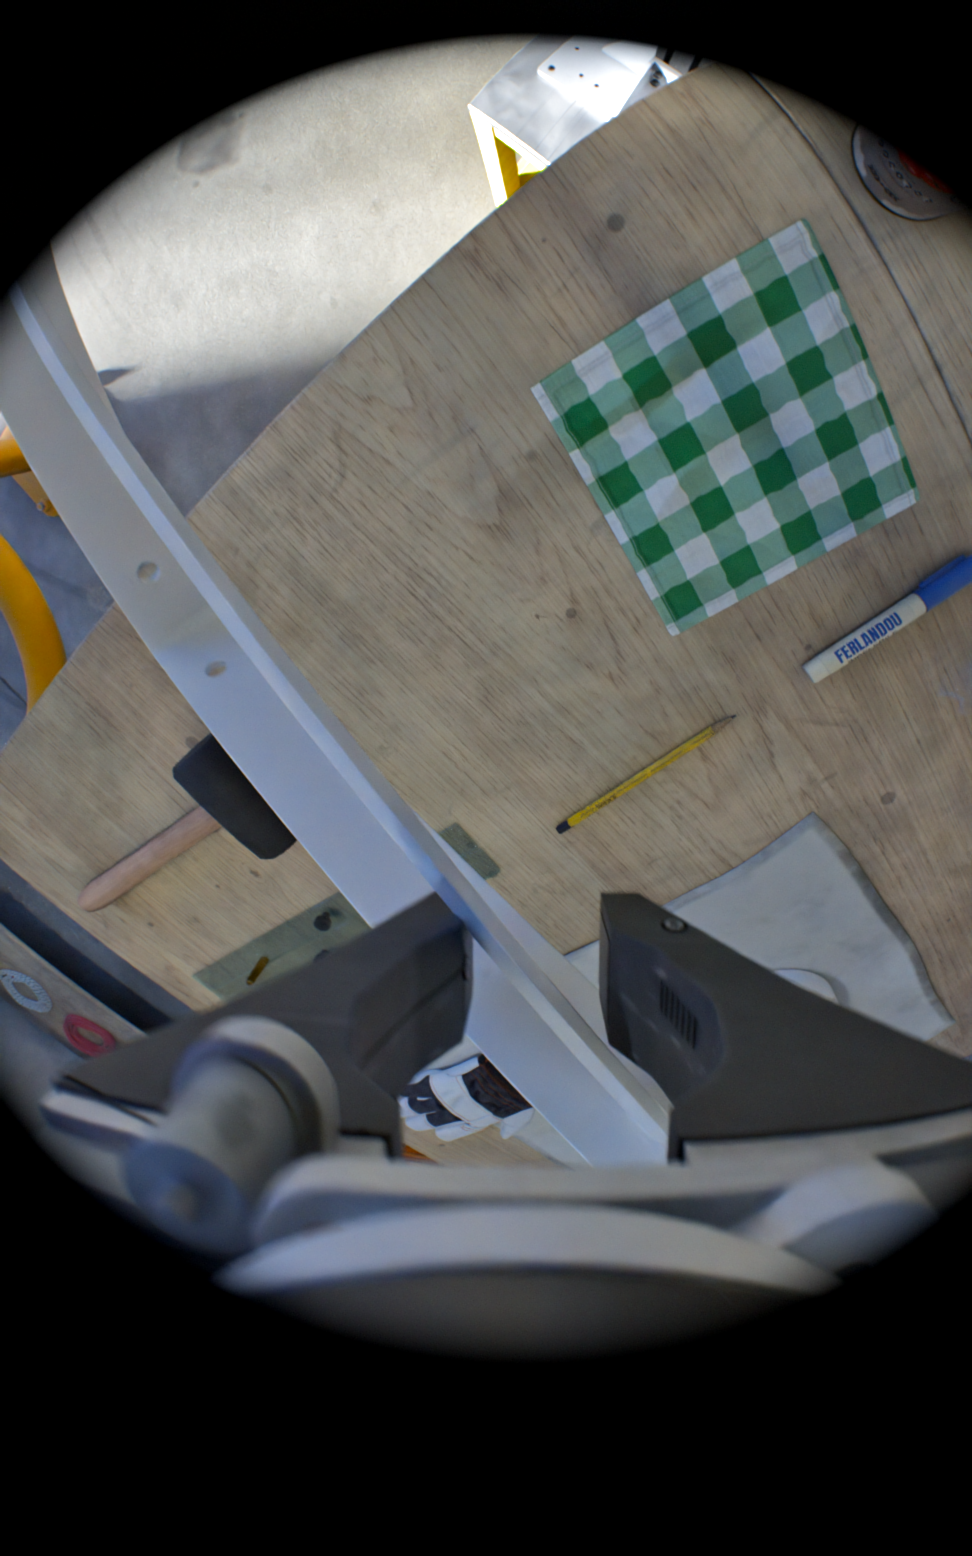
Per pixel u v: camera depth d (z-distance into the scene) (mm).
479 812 471
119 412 1148
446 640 405
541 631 400
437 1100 630
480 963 143
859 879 489
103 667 424
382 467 355
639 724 430
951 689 407
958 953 535
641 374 326
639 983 105
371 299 1052
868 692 411
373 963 95
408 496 362
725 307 307
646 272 302
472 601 392
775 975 90
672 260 299
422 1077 630
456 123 907
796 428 334
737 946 530
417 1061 102
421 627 401
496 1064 129
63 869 526
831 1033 72
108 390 1127
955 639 390
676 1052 93
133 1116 54
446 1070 624
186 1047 67
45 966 1769
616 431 340
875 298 300
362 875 158
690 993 90
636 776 444
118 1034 1921
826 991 530
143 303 1049
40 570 1312
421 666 415
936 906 506
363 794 111
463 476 356
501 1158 740
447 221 988
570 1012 103
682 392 329
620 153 275
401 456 352
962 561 357
